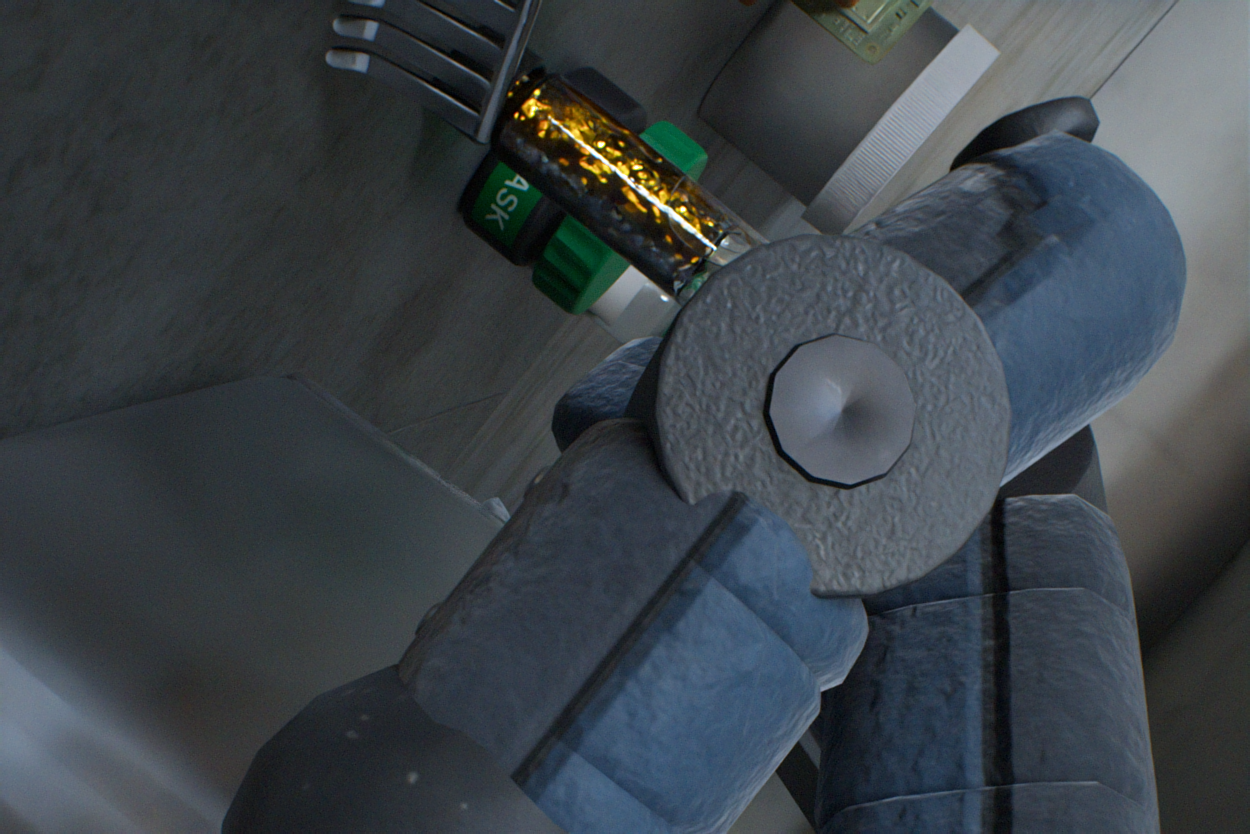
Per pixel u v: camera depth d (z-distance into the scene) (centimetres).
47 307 13.0
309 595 15.6
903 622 7.2
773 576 5.7
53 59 9.6
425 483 21.9
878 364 5.7
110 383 16.2
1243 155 52.5
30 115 10.0
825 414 5.7
